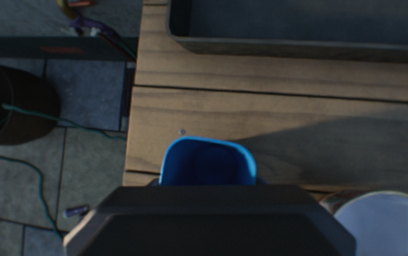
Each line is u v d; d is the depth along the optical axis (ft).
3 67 3.226
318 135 0.749
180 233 0.230
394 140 0.714
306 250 0.197
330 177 0.737
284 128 0.766
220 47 0.691
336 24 0.746
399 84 0.720
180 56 0.831
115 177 3.816
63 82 4.056
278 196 0.296
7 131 3.139
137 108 0.844
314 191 0.758
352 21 0.739
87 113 3.953
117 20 2.420
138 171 0.854
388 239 0.606
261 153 0.772
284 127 0.766
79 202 3.887
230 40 0.624
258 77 0.787
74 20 1.773
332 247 0.201
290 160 0.758
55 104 3.840
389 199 0.547
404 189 0.702
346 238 0.266
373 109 0.728
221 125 0.797
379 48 0.571
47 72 4.118
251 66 0.792
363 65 0.739
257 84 0.786
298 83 0.766
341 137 0.738
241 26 0.791
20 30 2.882
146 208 0.276
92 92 3.959
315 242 0.208
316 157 0.746
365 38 0.730
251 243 0.210
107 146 3.868
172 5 0.667
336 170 0.735
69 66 4.058
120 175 3.805
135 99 0.848
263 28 0.780
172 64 0.833
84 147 3.929
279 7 0.776
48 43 3.271
